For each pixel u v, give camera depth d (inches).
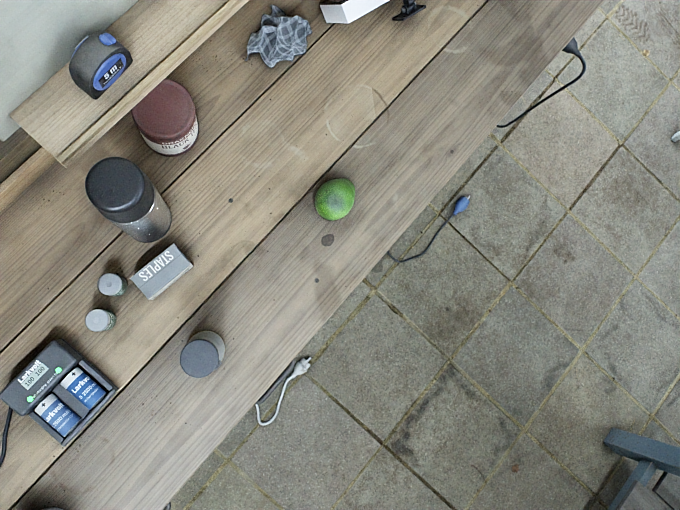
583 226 81.24
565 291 79.49
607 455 77.73
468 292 76.72
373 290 74.28
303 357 71.52
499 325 77.01
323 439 70.75
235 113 38.30
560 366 77.99
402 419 73.01
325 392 71.56
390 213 39.55
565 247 80.32
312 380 71.43
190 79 37.99
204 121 37.83
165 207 33.48
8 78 25.14
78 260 35.30
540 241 79.66
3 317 34.11
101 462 34.19
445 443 73.66
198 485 67.38
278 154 38.53
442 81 41.51
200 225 36.97
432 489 72.65
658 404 80.18
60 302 34.81
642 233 82.93
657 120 85.72
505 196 79.44
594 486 76.83
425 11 41.92
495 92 42.22
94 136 27.70
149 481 34.57
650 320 81.51
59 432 32.62
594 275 80.65
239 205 37.61
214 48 38.56
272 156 38.43
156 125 33.14
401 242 75.77
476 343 76.10
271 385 40.23
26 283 34.58
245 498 68.22
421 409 73.61
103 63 25.91
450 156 40.92
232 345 36.46
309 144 39.03
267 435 69.55
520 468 75.21
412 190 40.06
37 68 26.33
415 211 39.91
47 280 34.82
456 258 76.98
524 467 75.33
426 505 72.24
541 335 77.99
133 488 34.35
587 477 76.80
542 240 79.74
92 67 25.74
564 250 80.24
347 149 40.02
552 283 79.26
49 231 35.18
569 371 78.19
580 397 78.02
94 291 35.26
